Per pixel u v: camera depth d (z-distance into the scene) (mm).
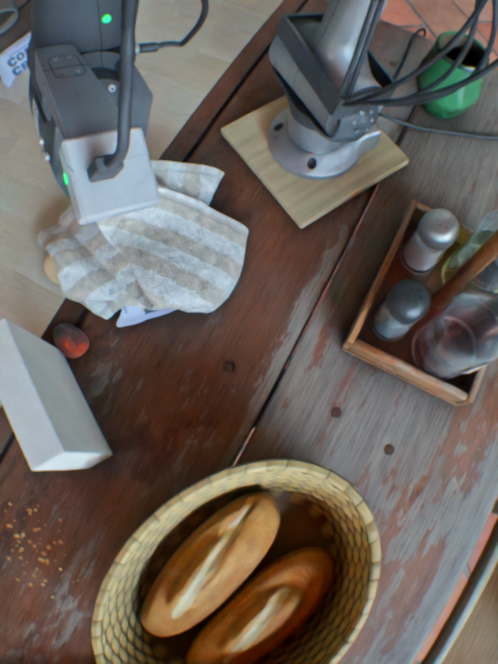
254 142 517
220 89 554
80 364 463
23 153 534
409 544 411
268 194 512
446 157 524
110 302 460
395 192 511
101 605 333
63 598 399
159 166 454
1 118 552
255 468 362
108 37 237
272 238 497
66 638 387
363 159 510
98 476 433
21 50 530
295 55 390
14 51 524
